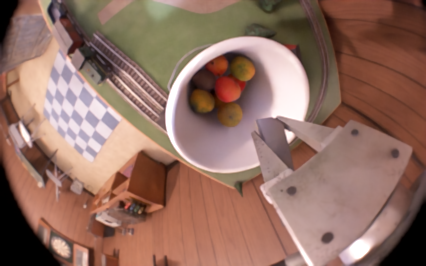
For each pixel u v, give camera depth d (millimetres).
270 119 153
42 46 463
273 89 362
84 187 1563
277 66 276
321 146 92
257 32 359
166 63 418
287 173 89
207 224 746
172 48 402
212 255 519
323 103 680
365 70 406
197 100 364
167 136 536
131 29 338
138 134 1335
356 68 464
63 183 1116
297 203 52
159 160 1559
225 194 880
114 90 407
